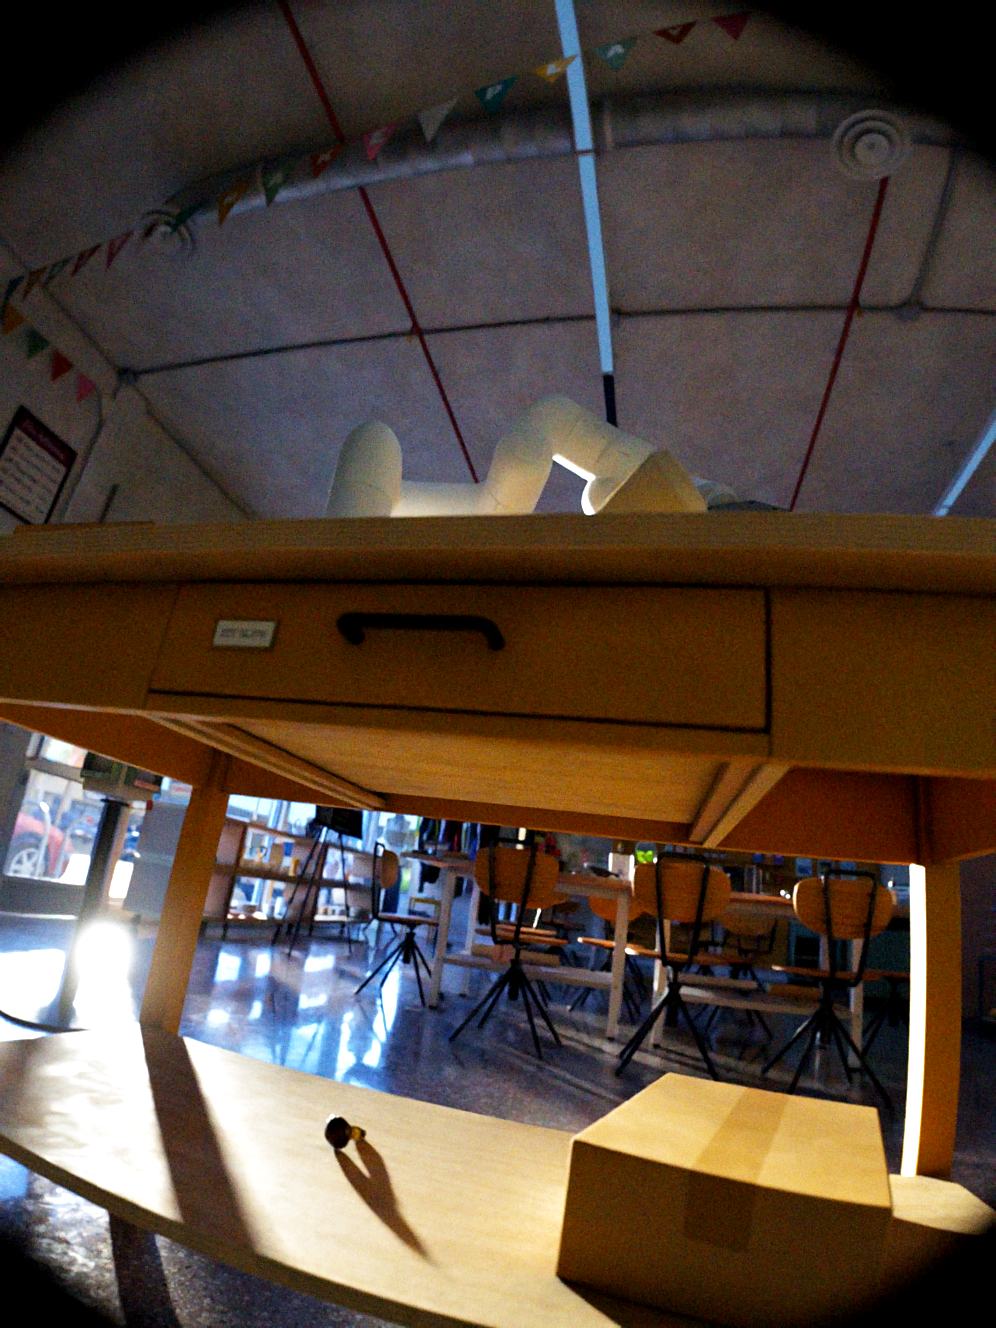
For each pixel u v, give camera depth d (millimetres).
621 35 2110
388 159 2544
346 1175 587
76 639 605
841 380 3579
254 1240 437
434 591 523
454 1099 1823
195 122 2594
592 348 3678
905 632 430
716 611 462
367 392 4270
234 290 3554
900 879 8263
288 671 529
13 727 3687
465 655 497
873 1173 434
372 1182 581
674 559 449
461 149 2468
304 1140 656
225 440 4942
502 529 471
